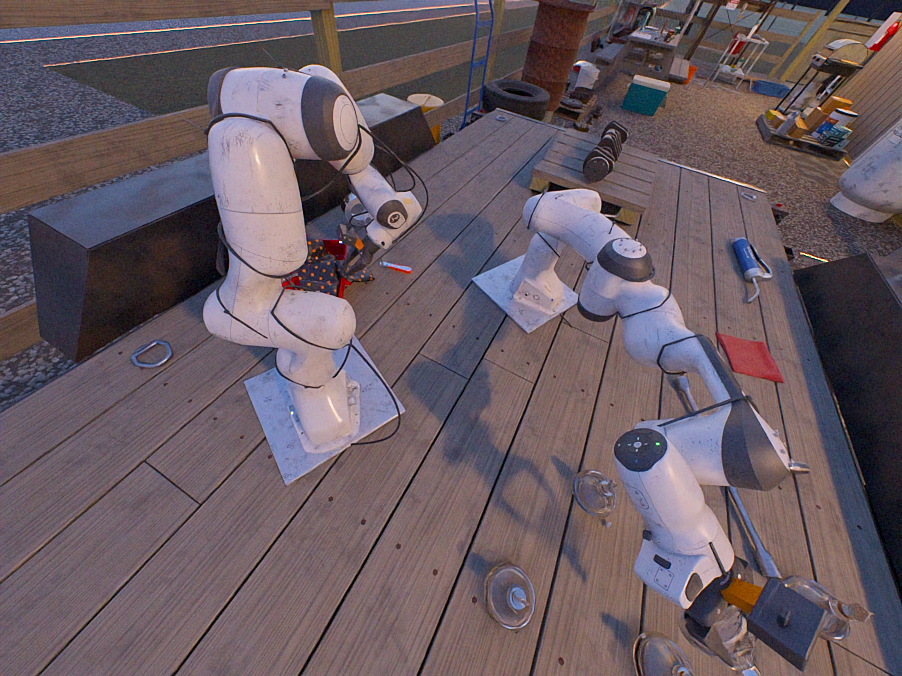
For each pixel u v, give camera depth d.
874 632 0.654
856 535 0.770
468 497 0.719
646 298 0.621
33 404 0.734
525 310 1.102
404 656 0.550
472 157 1.864
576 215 0.808
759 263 1.429
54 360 1.364
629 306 0.641
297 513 0.678
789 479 0.838
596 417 0.885
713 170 3.719
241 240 0.426
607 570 0.664
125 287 0.861
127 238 0.817
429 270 1.191
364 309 1.031
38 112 2.674
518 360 0.977
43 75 3.138
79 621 0.532
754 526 0.754
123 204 0.879
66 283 0.824
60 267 0.817
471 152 1.906
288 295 0.517
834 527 0.775
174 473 0.680
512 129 2.234
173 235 0.908
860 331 1.107
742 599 0.378
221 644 0.534
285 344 0.523
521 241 1.382
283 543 0.628
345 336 0.539
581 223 0.797
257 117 0.398
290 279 0.910
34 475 0.650
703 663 0.591
